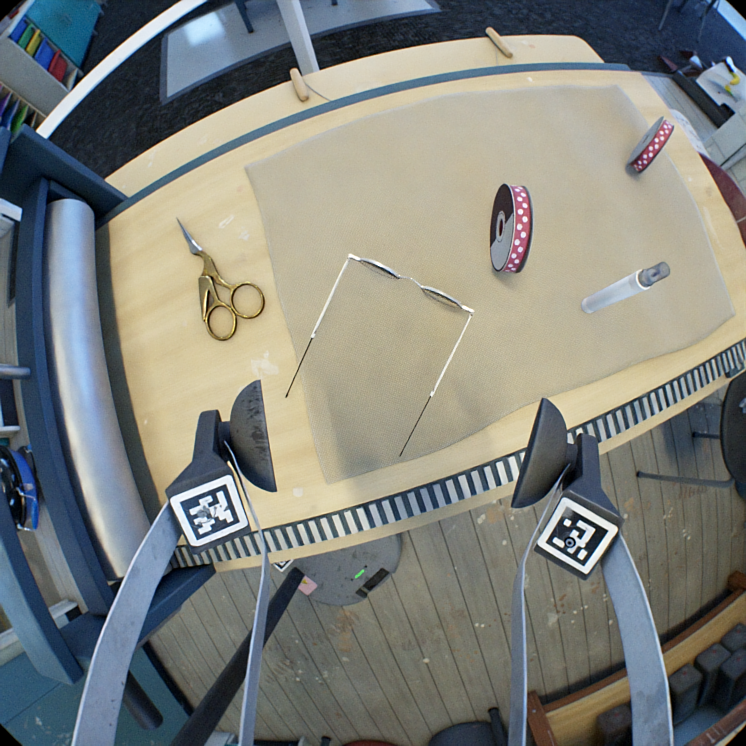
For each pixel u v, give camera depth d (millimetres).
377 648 1016
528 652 967
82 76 1359
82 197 313
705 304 280
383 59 392
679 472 958
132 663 888
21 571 137
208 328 316
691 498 945
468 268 303
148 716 172
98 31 1421
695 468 951
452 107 315
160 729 776
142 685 860
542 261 299
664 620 913
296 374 307
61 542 211
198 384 321
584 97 302
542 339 295
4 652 596
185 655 1070
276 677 1035
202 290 318
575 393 291
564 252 298
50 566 1153
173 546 79
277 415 312
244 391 113
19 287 230
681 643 764
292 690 1027
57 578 1146
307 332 313
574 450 105
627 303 287
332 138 322
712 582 898
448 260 304
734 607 733
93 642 164
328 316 312
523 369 295
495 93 312
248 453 103
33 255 232
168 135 1206
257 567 1066
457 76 329
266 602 66
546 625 968
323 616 1038
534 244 301
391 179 315
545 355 294
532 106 306
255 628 55
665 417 336
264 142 331
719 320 276
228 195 330
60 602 1090
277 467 310
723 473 933
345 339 310
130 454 324
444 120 315
